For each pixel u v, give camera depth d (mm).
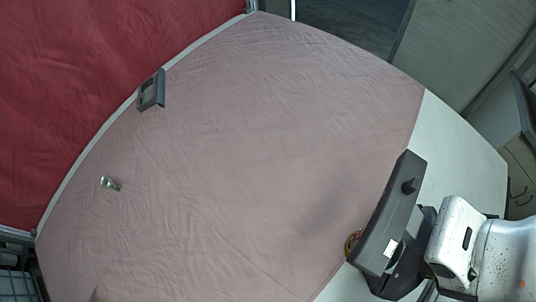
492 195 337
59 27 238
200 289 324
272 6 1703
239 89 539
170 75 600
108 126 531
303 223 378
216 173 435
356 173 415
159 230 381
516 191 508
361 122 471
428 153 421
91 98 452
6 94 174
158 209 403
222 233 377
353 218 373
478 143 417
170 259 352
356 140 450
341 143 449
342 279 321
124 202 412
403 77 541
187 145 472
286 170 429
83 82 399
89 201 414
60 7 206
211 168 441
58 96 337
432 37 934
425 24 905
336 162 429
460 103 1070
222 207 401
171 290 320
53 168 403
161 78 552
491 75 705
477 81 833
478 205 336
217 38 675
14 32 128
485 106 782
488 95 770
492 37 549
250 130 478
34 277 723
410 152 167
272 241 366
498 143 544
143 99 560
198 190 420
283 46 619
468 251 95
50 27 215
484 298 65
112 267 334
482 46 650
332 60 577
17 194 272
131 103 563
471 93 933
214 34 693
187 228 383
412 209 142
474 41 681
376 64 568
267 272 339
